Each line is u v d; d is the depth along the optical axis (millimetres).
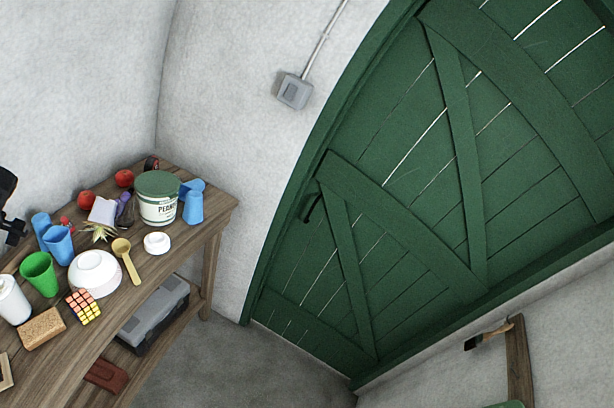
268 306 1446
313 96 481
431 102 477
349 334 1472
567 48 227
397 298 1156
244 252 1049
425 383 1249
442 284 1018
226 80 443
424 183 696
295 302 1362
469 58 338
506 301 905
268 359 1607
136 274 559
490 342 977
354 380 1836
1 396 332
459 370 1071
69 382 475
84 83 235
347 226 893
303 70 418
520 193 616
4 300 292
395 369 1502
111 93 325
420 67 401
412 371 1414
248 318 1522
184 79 427
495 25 243
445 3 228
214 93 478
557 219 631
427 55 368
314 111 520
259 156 664
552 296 780
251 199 814
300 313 1397
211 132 595
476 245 807
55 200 421
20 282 379
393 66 413
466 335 1119
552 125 405
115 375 849
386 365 1503
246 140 617
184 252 715
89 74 225
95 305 465
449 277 956
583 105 331
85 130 350
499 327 967
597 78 254
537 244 731
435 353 1285
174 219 659
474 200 677
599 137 380
